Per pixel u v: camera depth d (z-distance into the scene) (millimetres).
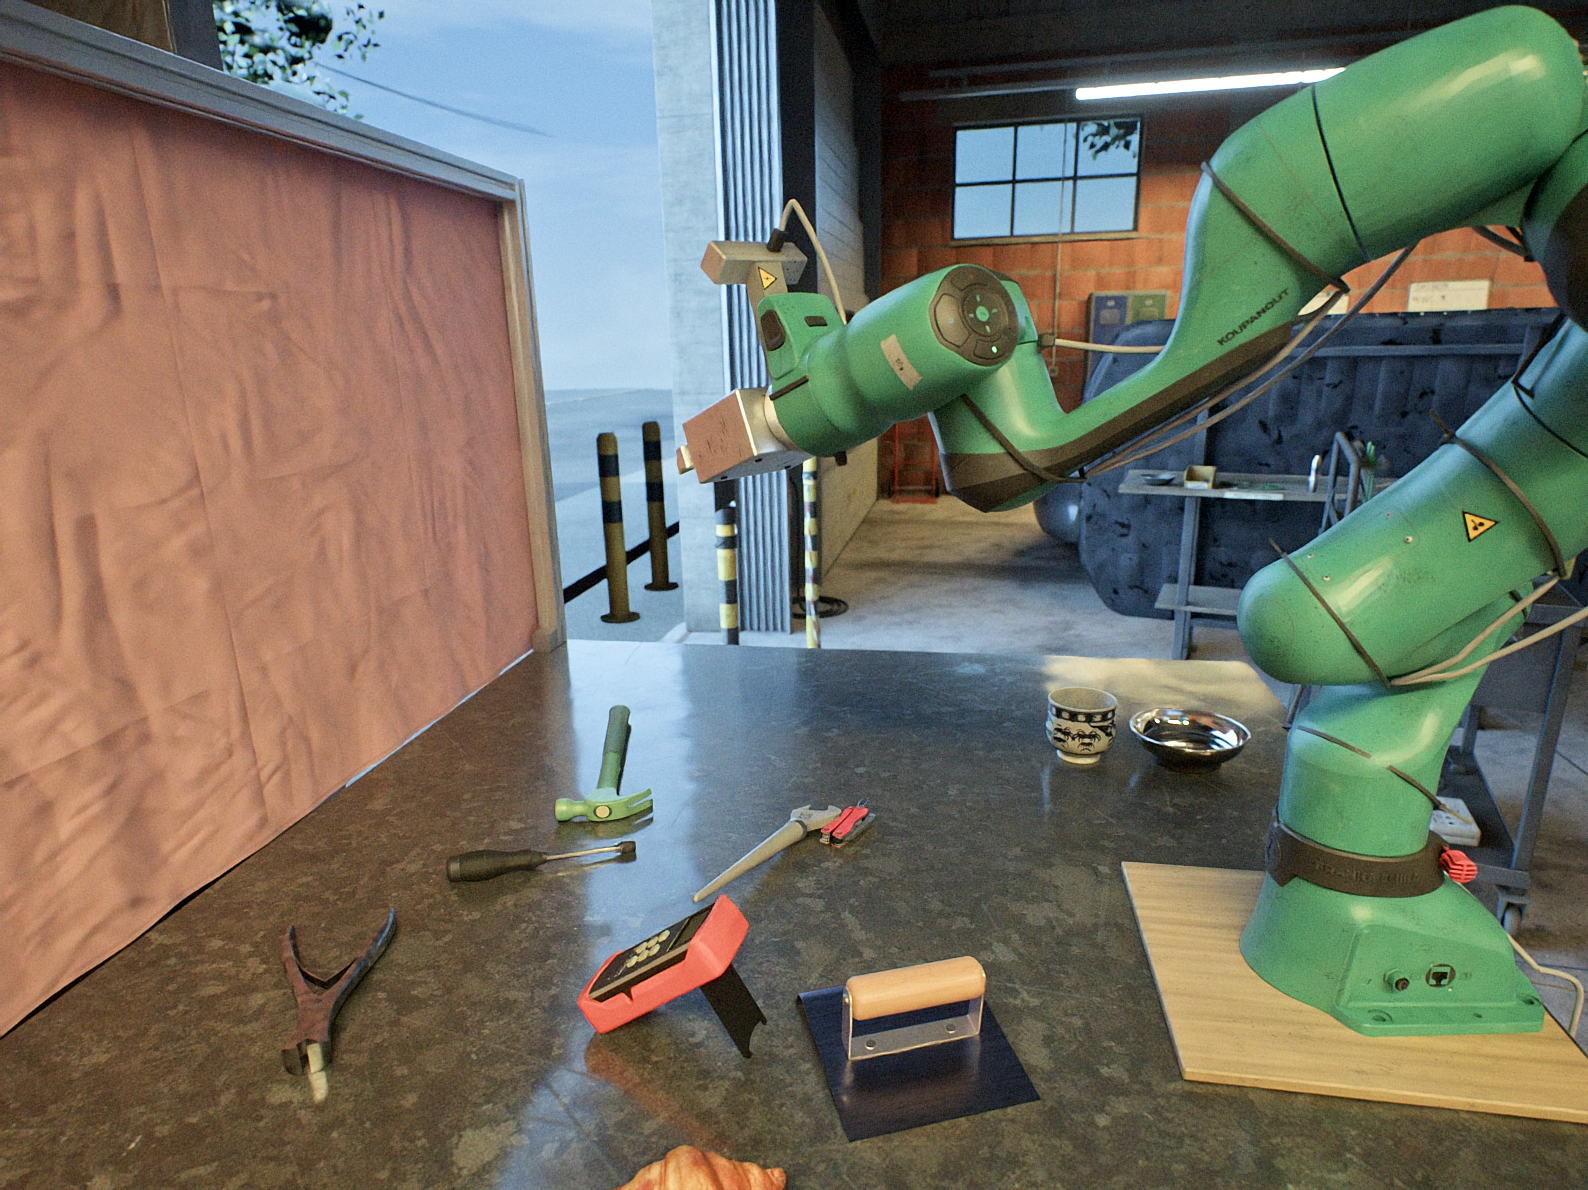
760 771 1279
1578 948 2303
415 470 1409
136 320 931
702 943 738
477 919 964
